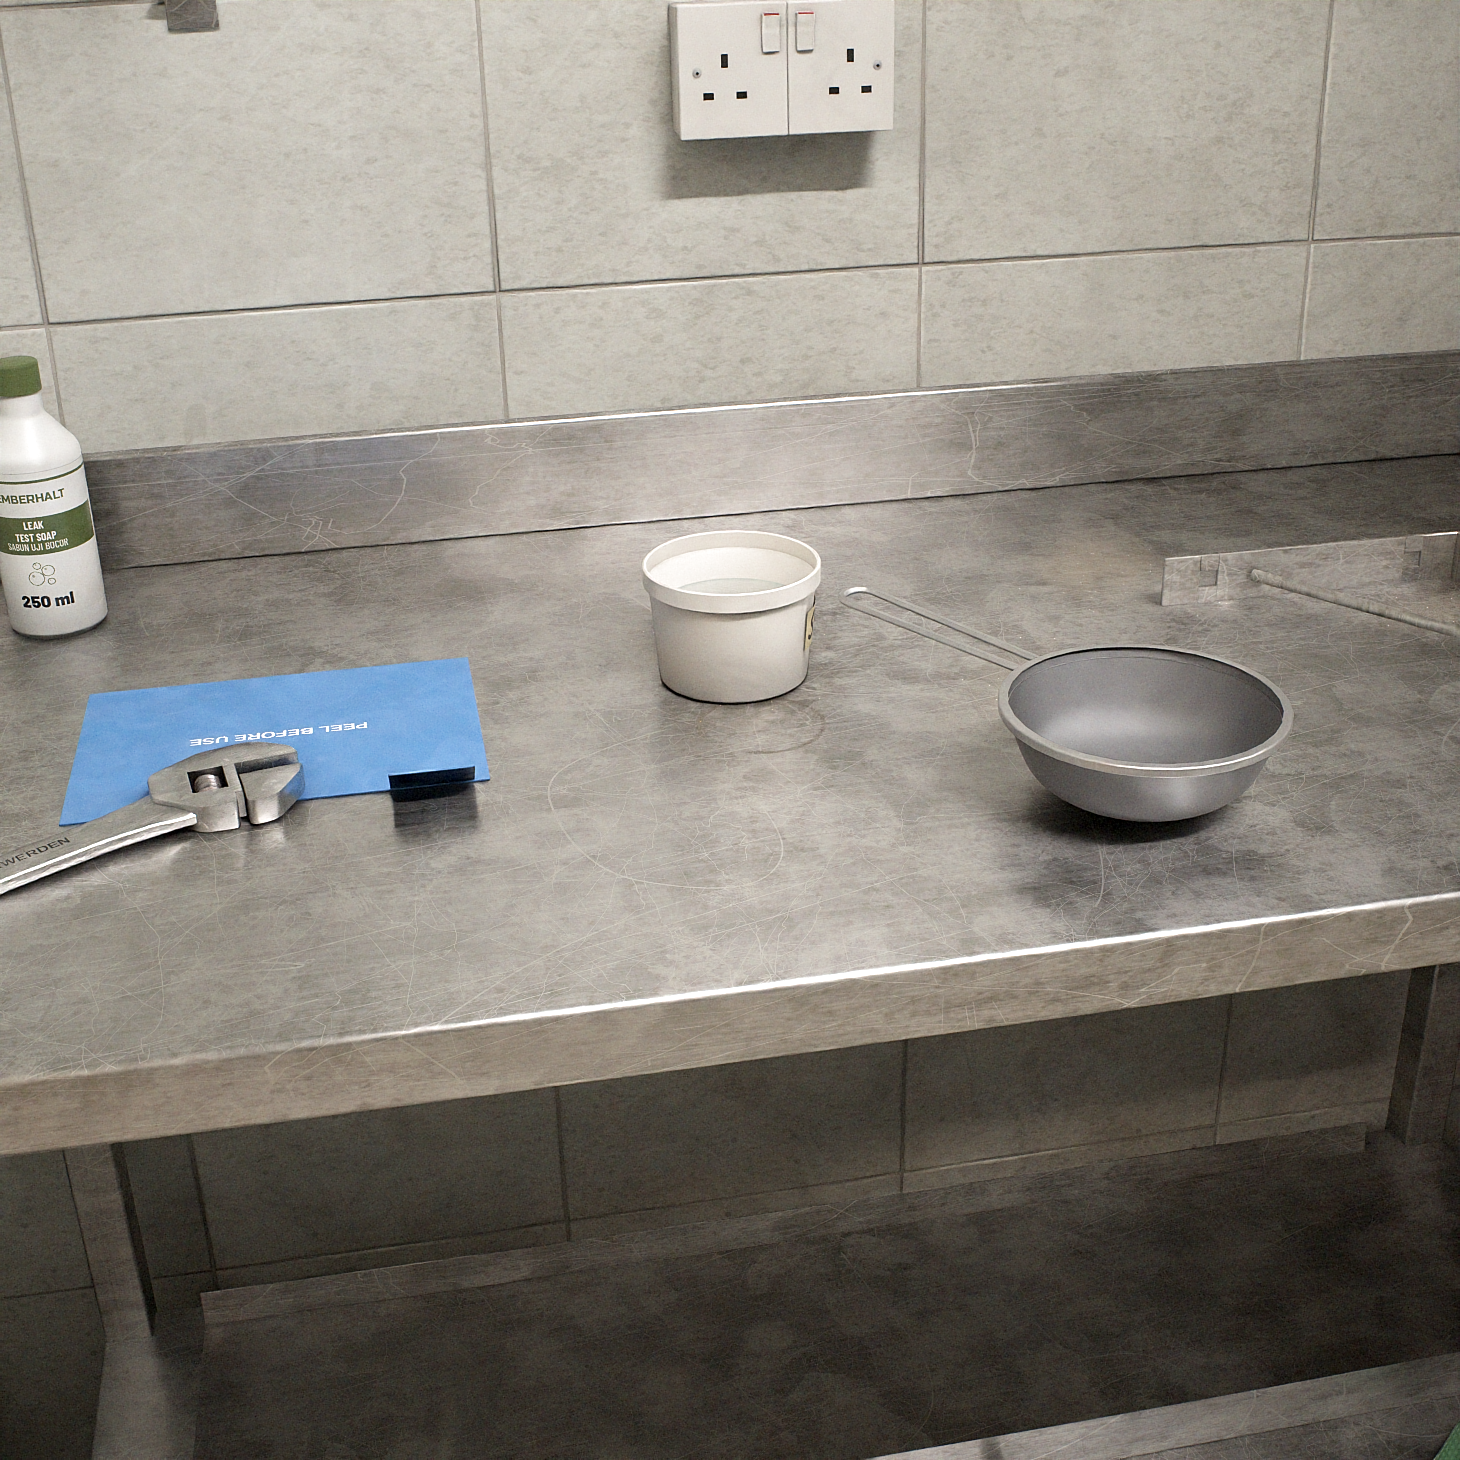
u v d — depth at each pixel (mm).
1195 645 1154
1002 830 957
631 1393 1433
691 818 974
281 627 1206
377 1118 1602
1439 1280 1514
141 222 1267
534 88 1281
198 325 1303
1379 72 1390
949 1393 1416
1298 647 1149
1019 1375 1431
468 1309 1541
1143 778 910
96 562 1202
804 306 1381
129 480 1277
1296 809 970
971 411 1374
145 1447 1422
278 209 1281
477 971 853
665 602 1072
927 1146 1729
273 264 1296
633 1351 1481
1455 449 1465
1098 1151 1772
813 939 871
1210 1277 1535
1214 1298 1509
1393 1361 1423
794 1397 1420
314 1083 815
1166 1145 1786
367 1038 811
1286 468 1444
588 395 1377
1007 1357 1452
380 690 1116
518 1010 825
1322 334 1470
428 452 1309
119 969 859
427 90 1268
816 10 1257
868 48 1274
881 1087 1691
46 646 1187
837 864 930
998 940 867
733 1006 840
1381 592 1223
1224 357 1462
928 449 1380
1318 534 1318
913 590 1240
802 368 1400
